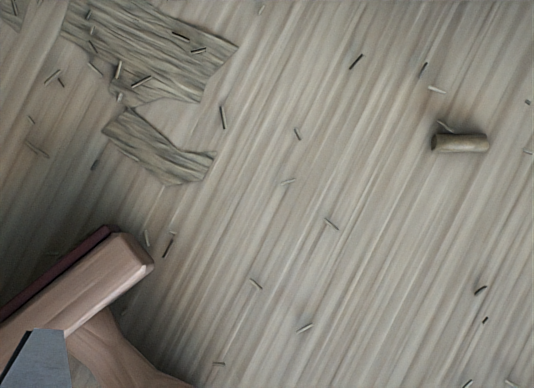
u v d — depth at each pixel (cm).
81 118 30.7
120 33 30.6
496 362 31.4
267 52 30.9
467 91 31.2
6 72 30.6
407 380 31.3
